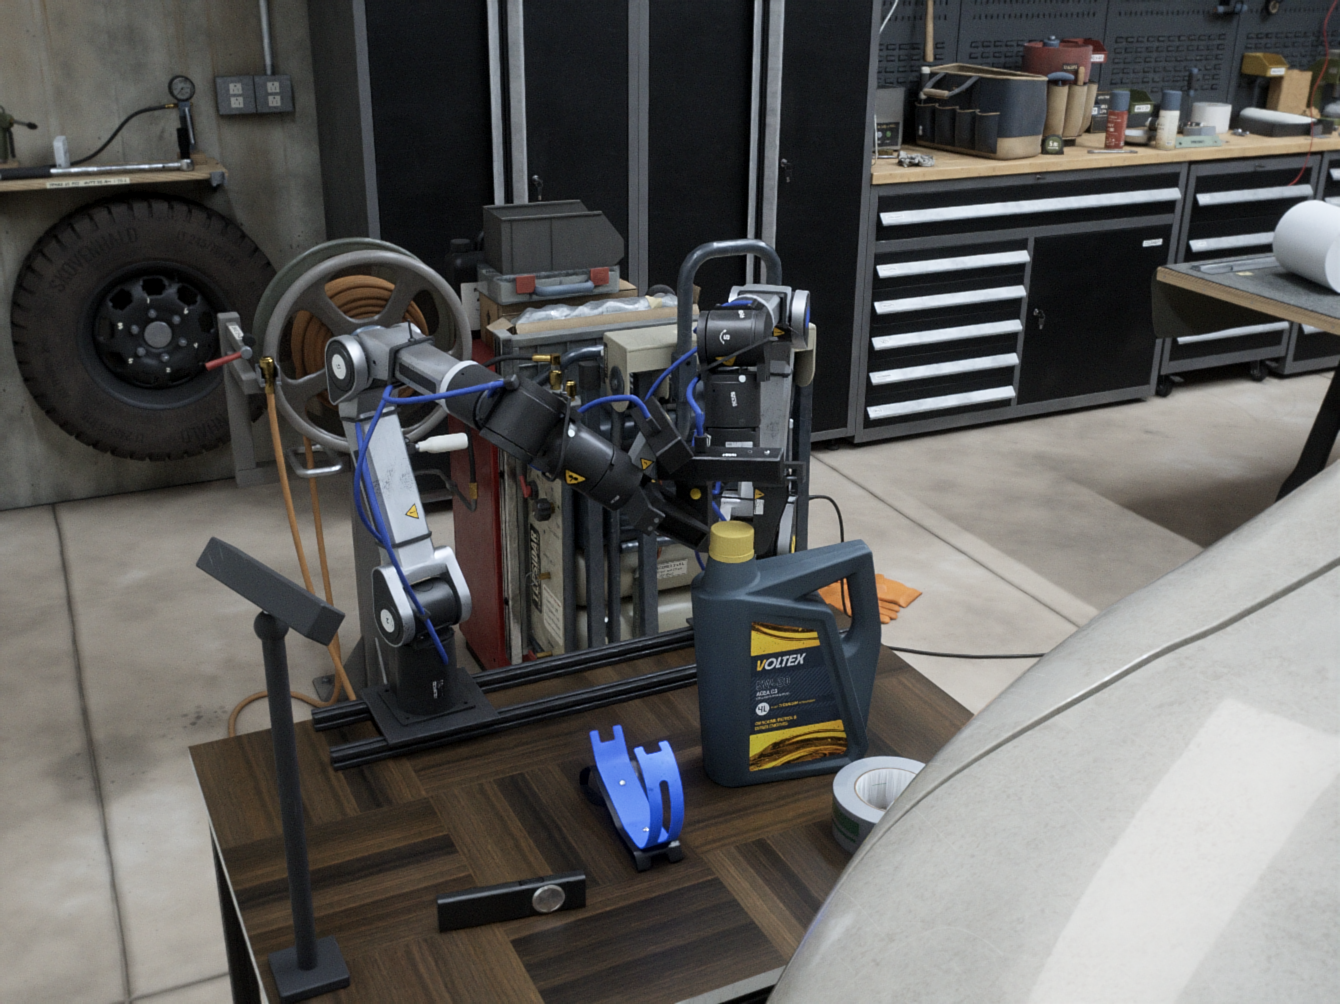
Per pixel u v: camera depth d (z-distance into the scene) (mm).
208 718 3210
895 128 4865
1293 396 5484
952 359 4905
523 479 2948
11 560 3973
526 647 3147
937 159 4769
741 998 1283
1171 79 5546
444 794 1510
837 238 4535
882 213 4570
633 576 2944
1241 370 5794
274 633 1109
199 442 4206
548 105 3976
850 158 4453
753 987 1261
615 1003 1223
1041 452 4875
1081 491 4547
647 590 2803
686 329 2599
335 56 3929
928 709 1684
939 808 937
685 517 1404
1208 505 4450
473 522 3239
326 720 1625
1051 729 948
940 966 811
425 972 1256
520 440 1330
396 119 3810
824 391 4721
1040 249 4902
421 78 3801
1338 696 863
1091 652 1013
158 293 4270
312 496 2918
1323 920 727
